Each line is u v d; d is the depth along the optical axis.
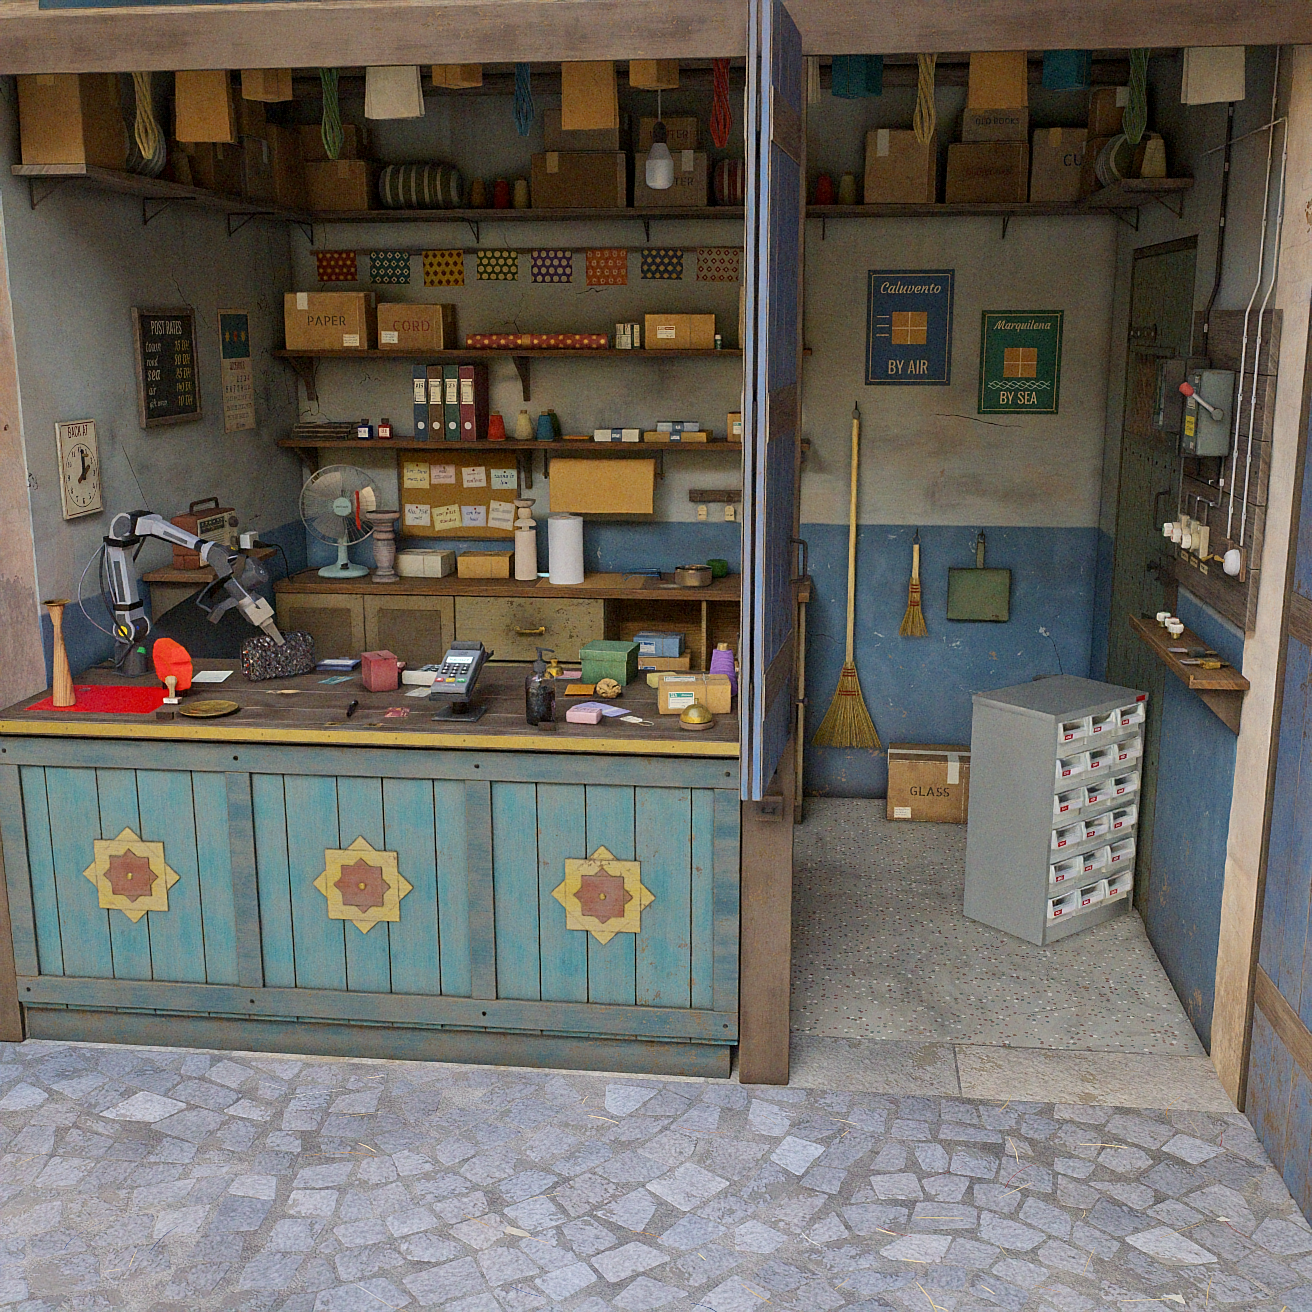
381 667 3.767
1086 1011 3.912
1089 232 5.121
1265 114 3.366
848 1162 3.216
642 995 3.526
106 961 3.679
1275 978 3.182
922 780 5.358
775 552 2.913
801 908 4.603
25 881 3.641
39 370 3.755
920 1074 3.589
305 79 5.071
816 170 5.183
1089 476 5.298
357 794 3.501
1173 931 4.060
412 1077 3.584
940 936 4.391
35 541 3.755
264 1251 2.917
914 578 5.403
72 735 3.512
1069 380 5.235
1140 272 4.728
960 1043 3.744
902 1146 3.276
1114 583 5.037
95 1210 3.051
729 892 3.428
